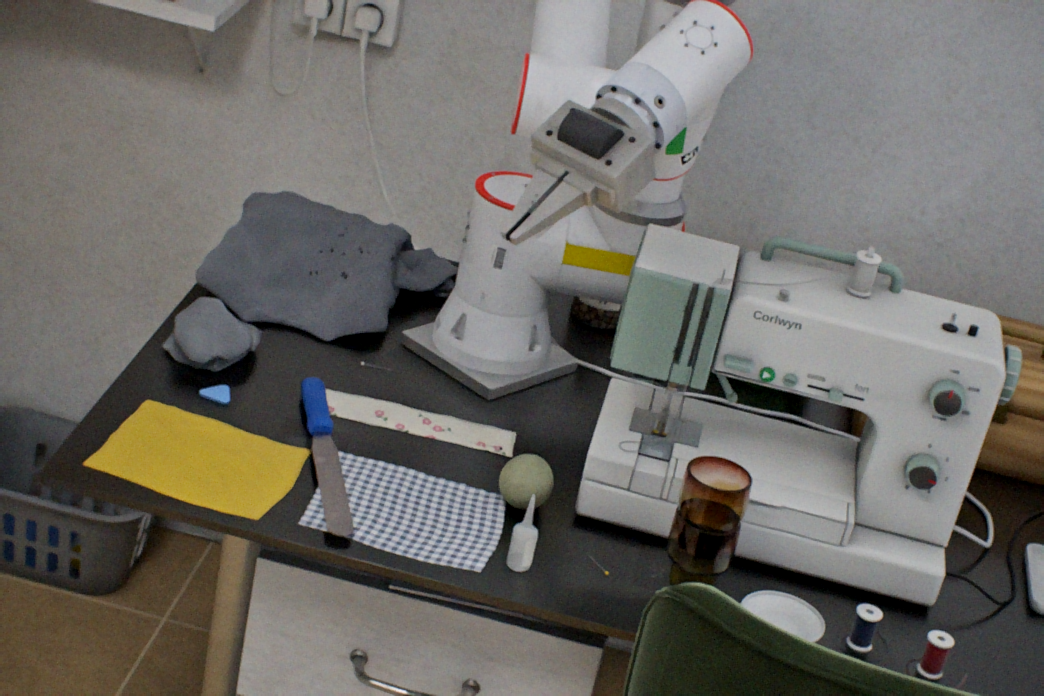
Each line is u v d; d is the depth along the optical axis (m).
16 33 2.866
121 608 2.991
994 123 2.668
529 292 2.305
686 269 2.037
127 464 2.026
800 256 2.802
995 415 2.347
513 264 2.279
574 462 2.215
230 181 2.910
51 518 2.923
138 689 2.827
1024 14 2.596
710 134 2.746
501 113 2.787
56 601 2.973
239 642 2.433
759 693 1.782
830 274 2.101
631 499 2.079
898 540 2.090
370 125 2.831
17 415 3.115
